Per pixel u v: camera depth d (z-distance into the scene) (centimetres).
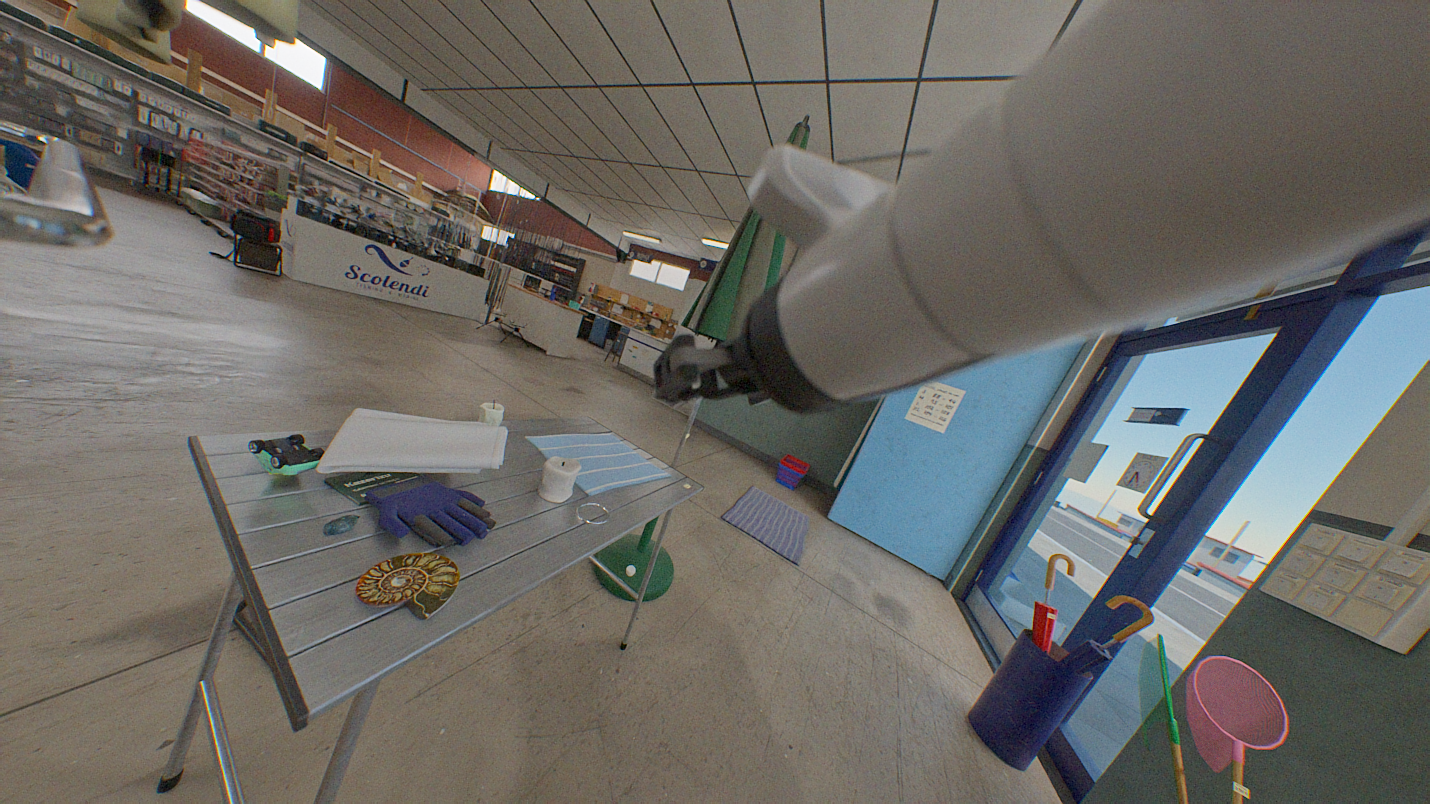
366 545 41.8
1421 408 80.9
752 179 13.8
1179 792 65.6
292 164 760.8
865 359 11.0
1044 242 6.6
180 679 69.4
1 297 166.8
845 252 10.5
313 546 39.3
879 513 279.1
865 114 237.1
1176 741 66.9
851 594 195.2
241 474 45.0
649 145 387.9
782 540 226.7
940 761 115.1
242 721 67.2
